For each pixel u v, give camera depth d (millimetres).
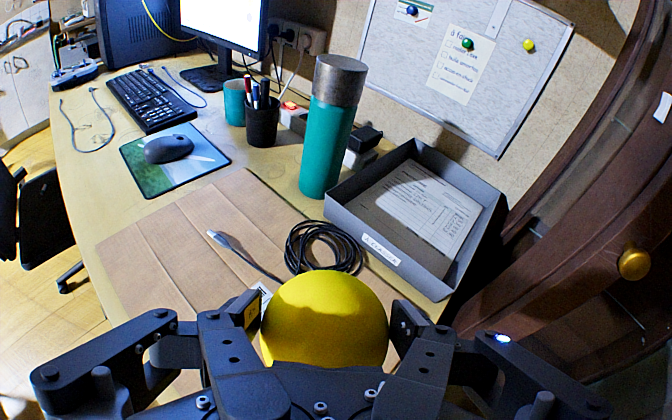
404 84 586
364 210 481
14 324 635
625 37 245
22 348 595
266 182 488
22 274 794
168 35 819
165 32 801
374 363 112
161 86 640
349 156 550
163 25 776
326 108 353
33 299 753
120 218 365
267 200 452
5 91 967
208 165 484
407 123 645
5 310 644
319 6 616
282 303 119
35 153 1304
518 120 458
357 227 409
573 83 361
